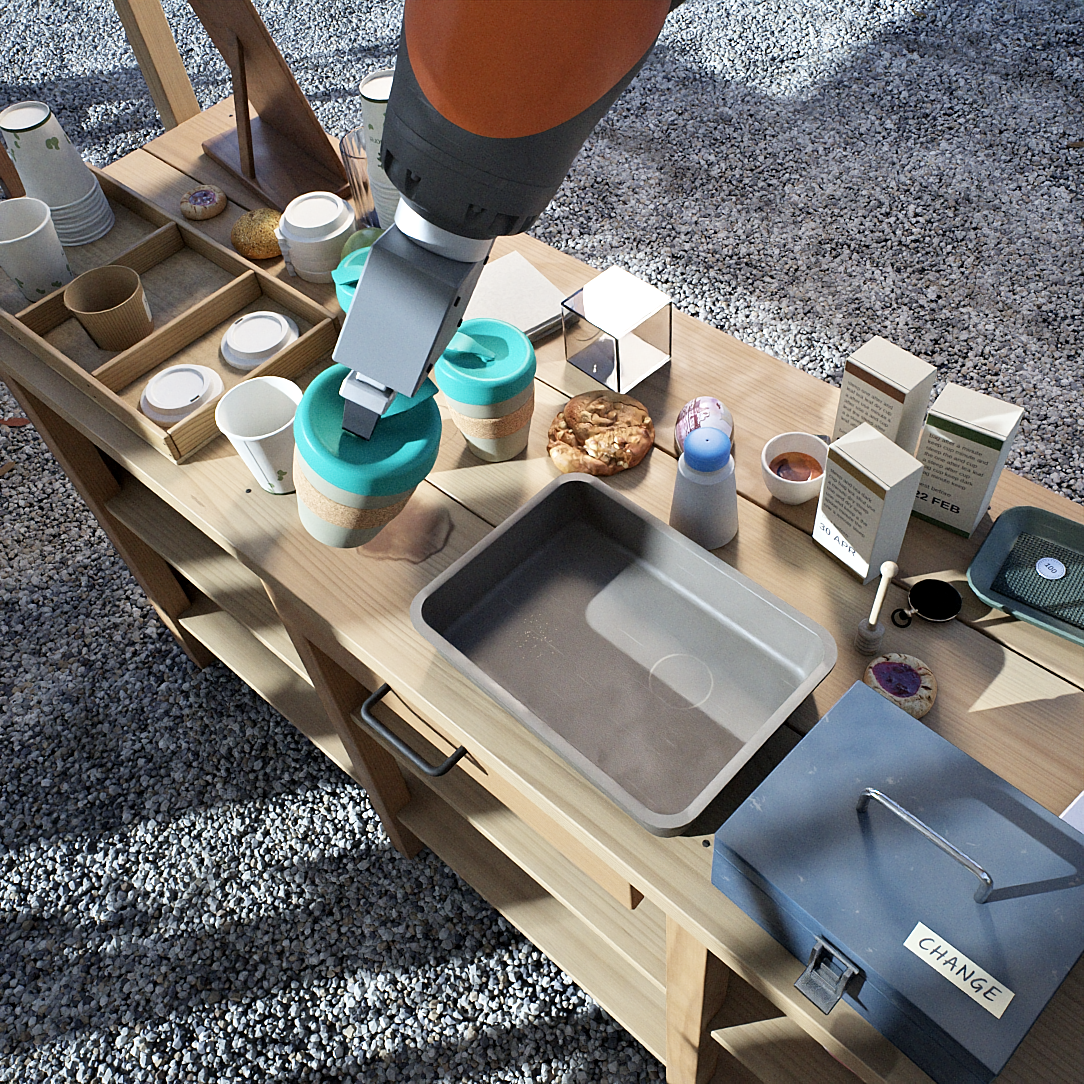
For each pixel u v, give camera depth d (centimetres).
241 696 194.2
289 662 140.8
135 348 113.4
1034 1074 69.3
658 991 140.8
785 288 246.2
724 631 90.3
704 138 285.3
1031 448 211.3
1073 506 95.6
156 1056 156.9
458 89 53.7
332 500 69.3
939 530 95.2
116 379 113.4
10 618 207.8
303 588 97.3
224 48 131.9
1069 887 67.5
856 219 258.6
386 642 93.0
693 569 90.4
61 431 149.1
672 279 252.2
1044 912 66.7
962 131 276.3
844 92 291.9
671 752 84.0
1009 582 90.7
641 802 81.7
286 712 170.9
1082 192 257.1
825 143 278.7
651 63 309.5
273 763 183.7
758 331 239.3
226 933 168.4
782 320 242.3
